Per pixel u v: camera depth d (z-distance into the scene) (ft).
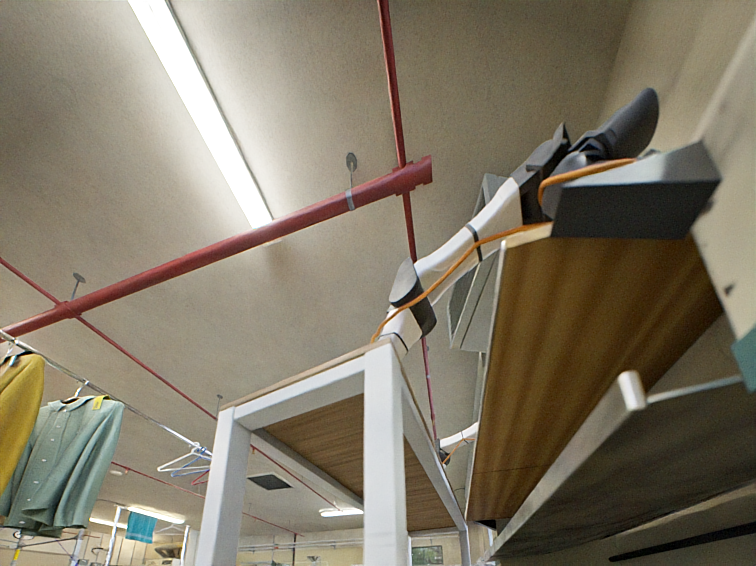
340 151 3.886
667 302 1.031
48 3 2.898
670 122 2.587
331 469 2.138
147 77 3.317
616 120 1.070
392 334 1.639
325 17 2.985
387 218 4.582
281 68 3.270
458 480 15.150
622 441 0.825
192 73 3.187
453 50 3.174
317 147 3.849
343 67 3.268
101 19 2.981
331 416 1.507
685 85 2.417
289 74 3.308
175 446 11.413
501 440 1.945
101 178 4.110
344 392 1.224
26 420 2.412
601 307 1.046
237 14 2.964
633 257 0.891
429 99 3.486
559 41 3.129
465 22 3.019
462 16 2.988
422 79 3.350
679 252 0.879
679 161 0.659
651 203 0.694
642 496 1.455
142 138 3.756
